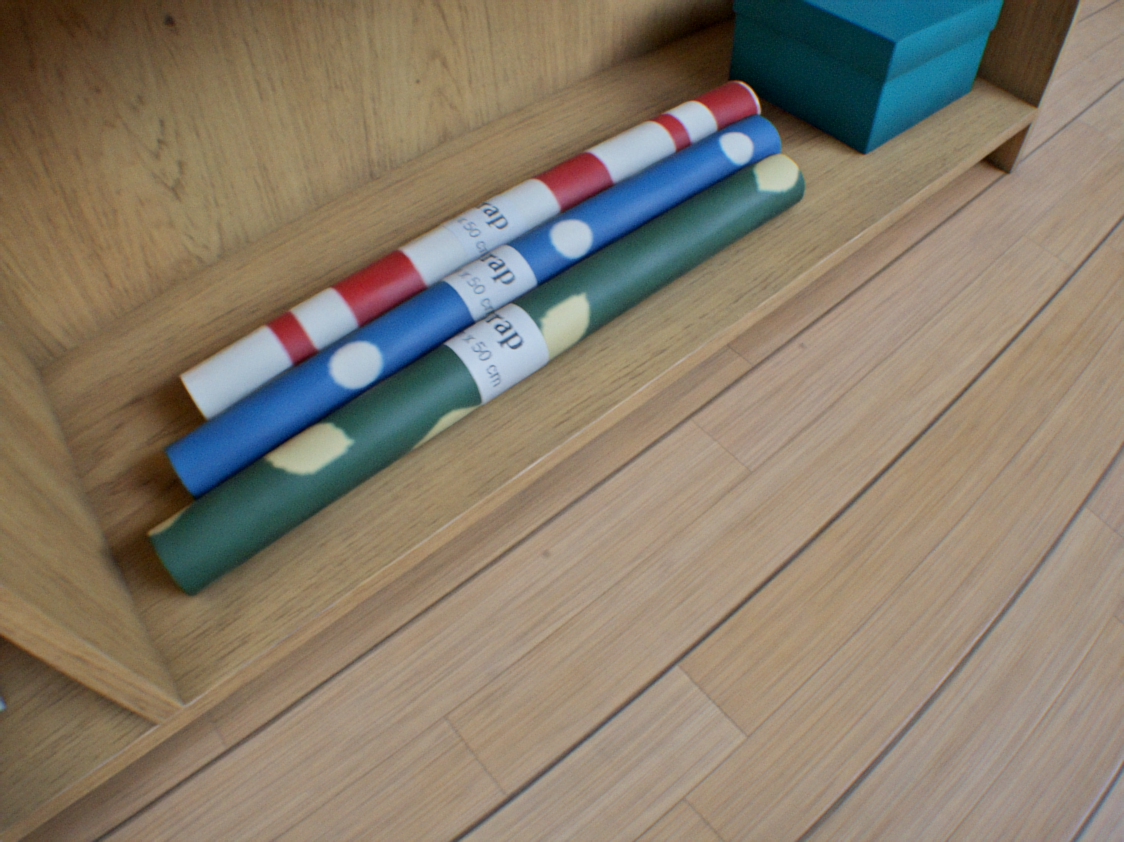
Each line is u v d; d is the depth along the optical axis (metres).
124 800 0.414
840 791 0.405
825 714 0.432
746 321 0.509
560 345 0.468
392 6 0.516
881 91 0.553
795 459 0.538
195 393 0.437
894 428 0.549
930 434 0.544
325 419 0.421
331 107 0.543
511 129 0.644
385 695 0.453
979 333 0.600
